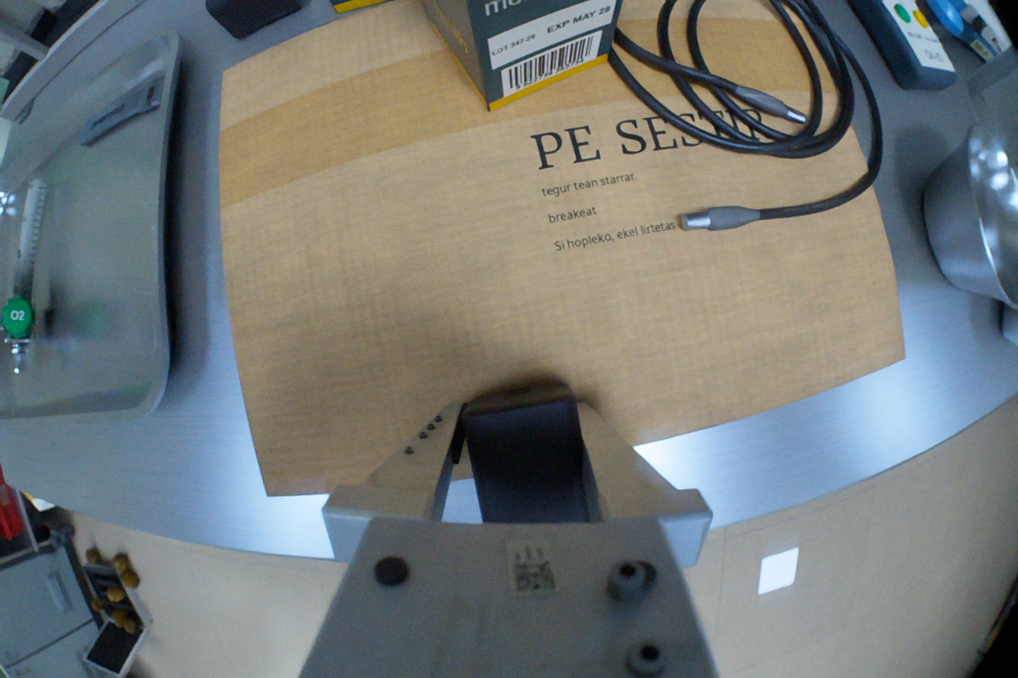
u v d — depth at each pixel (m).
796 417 0.153
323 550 0.176
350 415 0.171
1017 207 0.089
